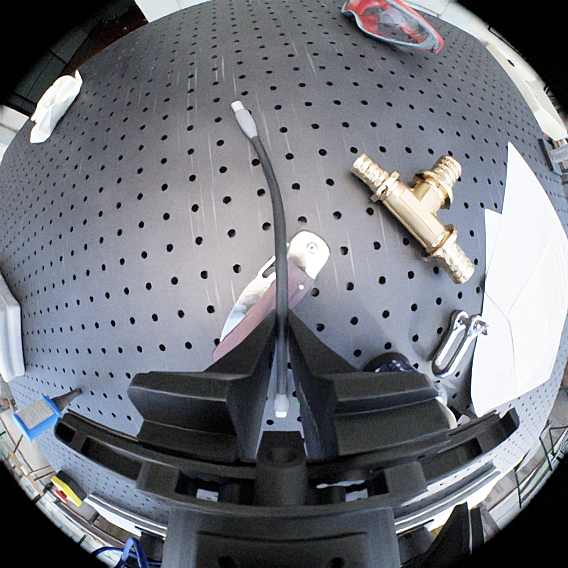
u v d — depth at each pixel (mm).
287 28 144
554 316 150
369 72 146
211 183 159
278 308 112
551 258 146
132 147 159
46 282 172
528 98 230
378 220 157
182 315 173
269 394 168
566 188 717
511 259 151
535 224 146
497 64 119
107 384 175
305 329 101
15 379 194
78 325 172
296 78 150
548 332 151
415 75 143
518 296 152
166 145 158
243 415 61
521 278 151
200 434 51
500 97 133
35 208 167
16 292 177
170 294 166
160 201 161
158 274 165
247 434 66
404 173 153
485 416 51
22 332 181
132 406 175
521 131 136
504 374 159
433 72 141
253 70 151
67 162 162
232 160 158
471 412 163
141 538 143
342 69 147
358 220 157
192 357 168
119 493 194
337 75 148
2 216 173
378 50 142
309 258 147
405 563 87
